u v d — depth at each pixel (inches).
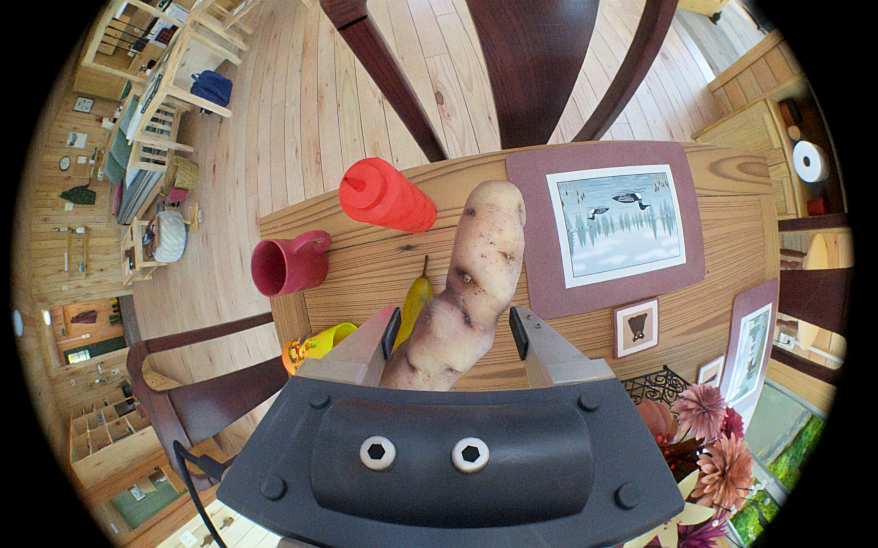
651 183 10.40
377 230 14.20
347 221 14.57
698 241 9.81
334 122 46.32
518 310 4.86
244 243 54.32
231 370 60.95
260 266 12.68
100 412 33.56
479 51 38.67
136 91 31.42
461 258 4.60
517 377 13.18
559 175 11.67
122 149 43.92
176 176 54.39
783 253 15.09
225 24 38.27
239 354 58.78
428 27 40.08
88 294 52.28
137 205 61.10
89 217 53.09
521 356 4.03
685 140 30.60
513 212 4.57
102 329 89.74
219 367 62.84
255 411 60.31
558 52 8.51
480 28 7.37
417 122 12.70
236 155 53.76
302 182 48.92
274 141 50.22
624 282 11.30
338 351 3.71
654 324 10.84
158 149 50.79
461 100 40.62
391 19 41.51
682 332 10.60
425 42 40.66
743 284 8.85
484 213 4.48
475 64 39.21
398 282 14.19
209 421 16.04
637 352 11.17
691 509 2.54
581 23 6.53
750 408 8.04
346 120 45.70
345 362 3.31
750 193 7.96
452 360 4.20
